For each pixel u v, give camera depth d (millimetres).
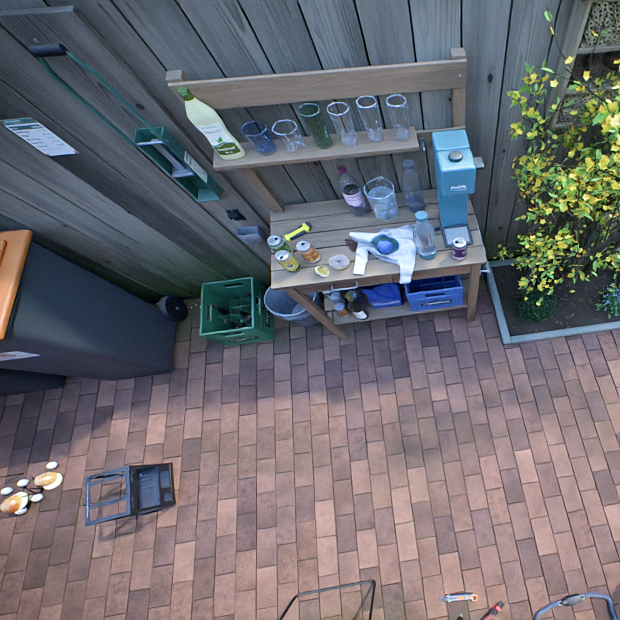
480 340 2338
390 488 2016
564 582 1856
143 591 1814
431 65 1099
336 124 1332
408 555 1889
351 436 2105
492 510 1974
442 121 1390
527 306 2186
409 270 1538
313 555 1882
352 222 1630
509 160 1643
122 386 2191
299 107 1247
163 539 1898
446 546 1907
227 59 1069
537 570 1874
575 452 2092
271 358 2271
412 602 1814
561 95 1261
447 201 1434
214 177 1446
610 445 2111
